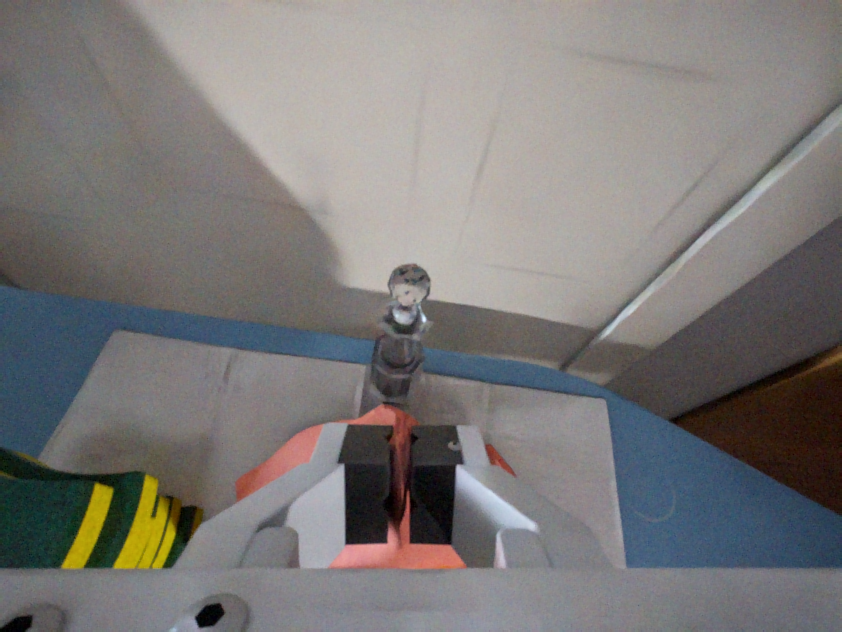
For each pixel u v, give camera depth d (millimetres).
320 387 406
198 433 371
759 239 344
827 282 427
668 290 414
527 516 62
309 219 395
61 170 373
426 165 328
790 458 1368
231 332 426
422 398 413
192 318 429
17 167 375
